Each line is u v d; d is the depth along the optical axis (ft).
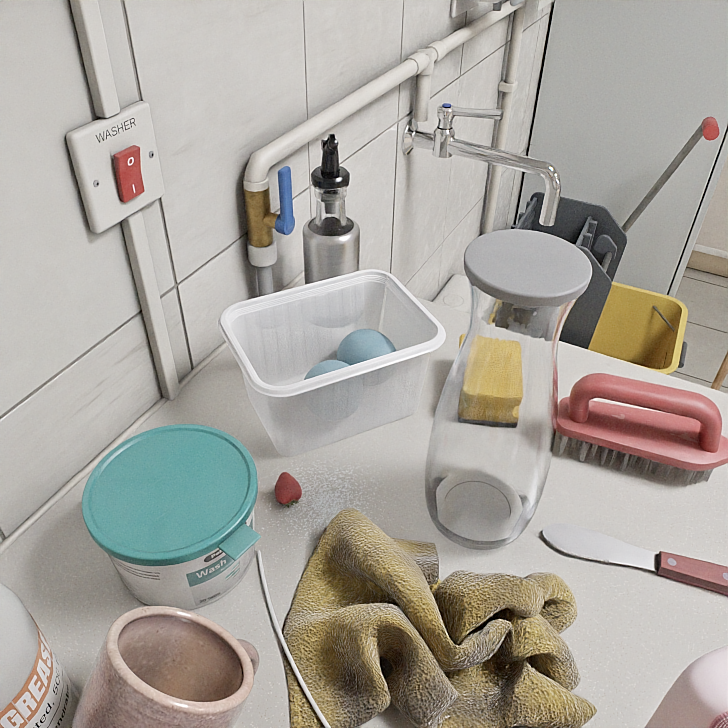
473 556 1.806
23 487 1.817
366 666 1.458
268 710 1.490
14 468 1.767
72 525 1.862
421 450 2.097
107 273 1.849
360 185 3.099
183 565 1.521
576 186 5.787
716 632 1.641
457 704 1.482
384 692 1.453
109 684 1.182
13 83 1.415
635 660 1.586
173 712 1.154
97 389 1.961
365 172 3.102
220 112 2.051
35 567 1.758
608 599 1.710
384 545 1.649
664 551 1.783
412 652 1.446
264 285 2.478
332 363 2.101
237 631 1.633
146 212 1.909
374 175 3.200
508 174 5.509
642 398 1.907
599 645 1.615
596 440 1.996
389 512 1.914
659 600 1.708
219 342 2.461
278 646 1.606
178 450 1.717
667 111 5.098
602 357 2.458
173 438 1.748
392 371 2.002
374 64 2.840
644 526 1.885
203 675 1.425
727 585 1.697
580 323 5.238
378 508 1.924
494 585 1.534
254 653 1.464
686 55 4.819
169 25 1.752
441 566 1.781
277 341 2.233
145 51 1.709
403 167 3.476
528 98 5.306
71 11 1.482
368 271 2.258
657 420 2.043
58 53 1.489
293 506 1.926
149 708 1.151
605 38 5.011
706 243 8.133
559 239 1.441
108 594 1.703
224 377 2.346
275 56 2.205
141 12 1.655
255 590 1.720
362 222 3.249
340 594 1.705
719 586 1.706
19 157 1.488
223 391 2.292
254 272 2.521
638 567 1.783
